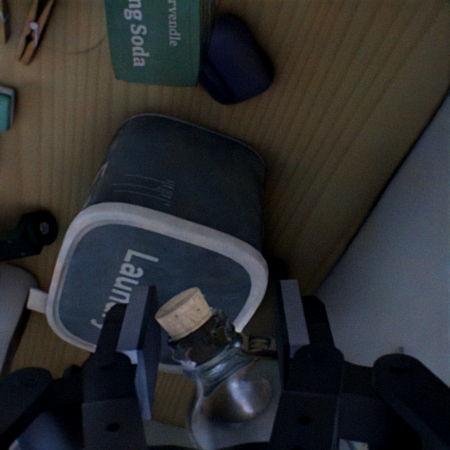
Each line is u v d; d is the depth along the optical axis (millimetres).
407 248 491
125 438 132
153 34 330
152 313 194
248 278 480
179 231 448
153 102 518
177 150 501
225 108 515
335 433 140
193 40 331
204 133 524
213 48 445
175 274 486
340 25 449
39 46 489
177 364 584
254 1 443
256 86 465
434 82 474
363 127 513
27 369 163
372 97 491
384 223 552
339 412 161
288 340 173
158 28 327
